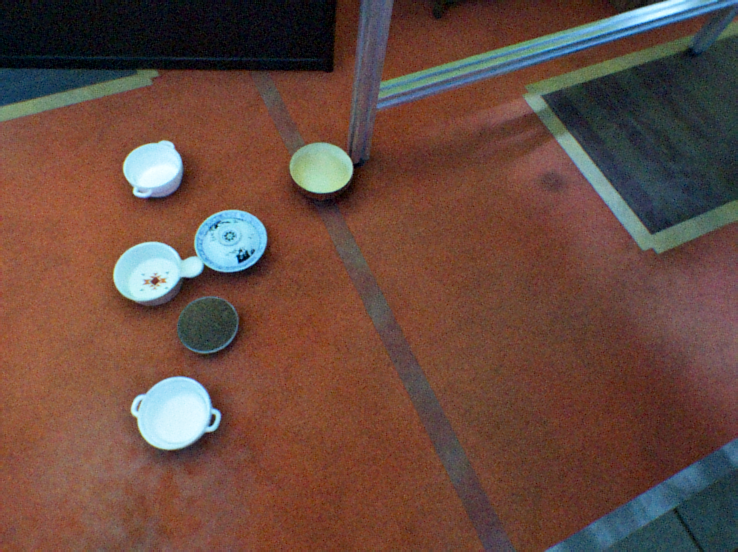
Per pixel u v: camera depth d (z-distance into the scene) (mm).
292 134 1241
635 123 1342
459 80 1094
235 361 973
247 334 1000
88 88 1262
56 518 832
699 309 1098
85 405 917
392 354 1001
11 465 863
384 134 1264
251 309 1025
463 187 1205
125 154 1179
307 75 1339
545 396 985
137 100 1258
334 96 1311
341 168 1164
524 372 1004
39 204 1102
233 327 963
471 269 1103
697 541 884
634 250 1157
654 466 938
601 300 1091
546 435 950
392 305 1051
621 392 999
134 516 841
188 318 952
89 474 865
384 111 1299
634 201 1221
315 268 1078
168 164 1159
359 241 1116
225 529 842
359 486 887
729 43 1525
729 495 923
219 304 975
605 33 1167
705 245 1177
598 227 1179
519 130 1302
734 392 1016
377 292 1061
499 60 1095
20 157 1155
